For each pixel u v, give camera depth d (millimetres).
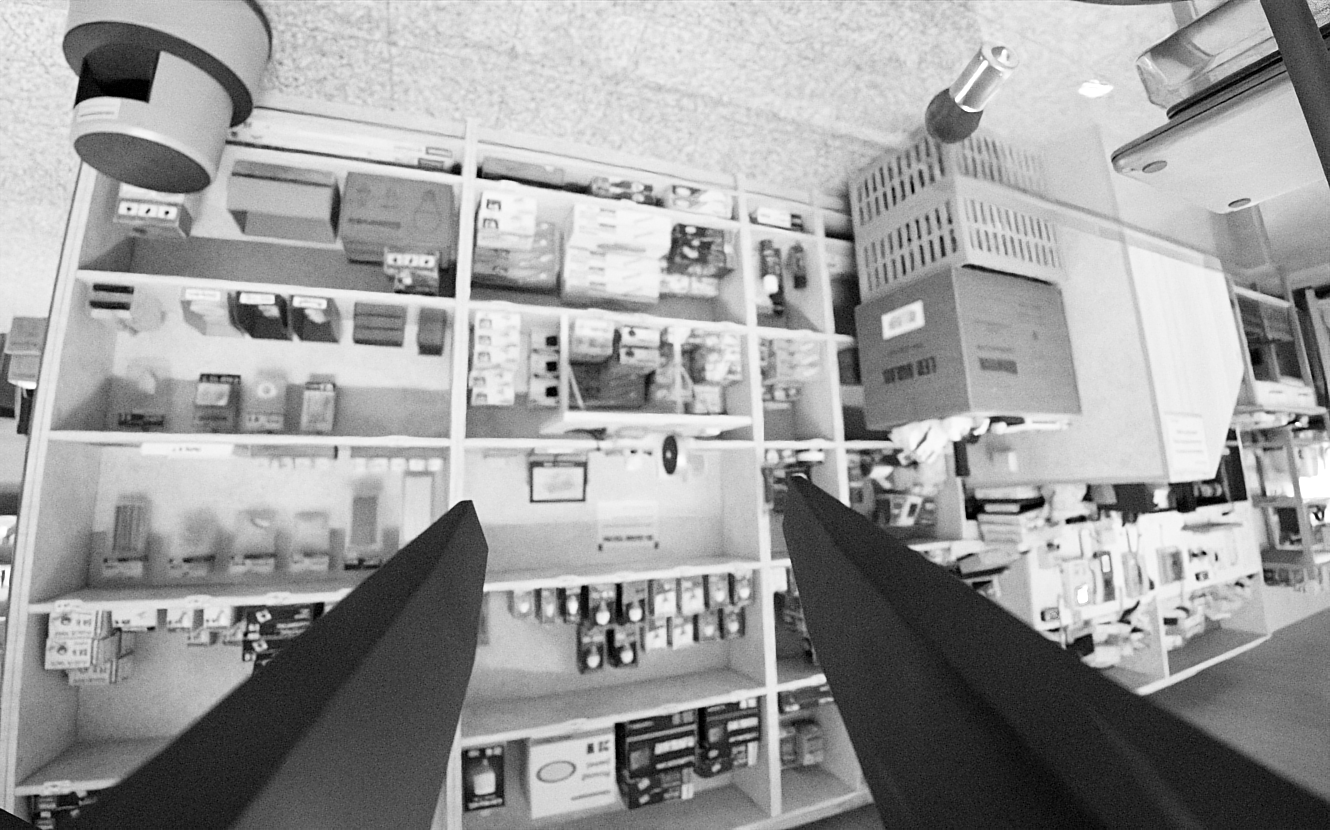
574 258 1838
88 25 969
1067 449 1762
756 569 1765
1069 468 1752
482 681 1603
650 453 1815
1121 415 1611
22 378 3105
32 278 2611
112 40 997
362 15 1252
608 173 1809
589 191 1868
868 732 55
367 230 1503
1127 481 1585
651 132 1755
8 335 3388
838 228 2235
